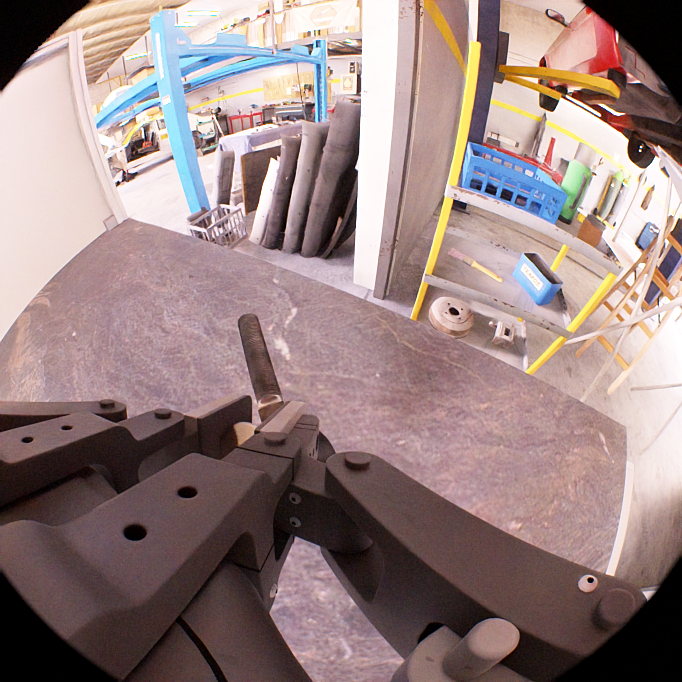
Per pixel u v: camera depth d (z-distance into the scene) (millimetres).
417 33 406
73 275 405
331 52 3440
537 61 1841
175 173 3884
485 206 553
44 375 232
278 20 2191
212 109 5958
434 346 274
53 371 239
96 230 512
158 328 293
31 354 255
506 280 863
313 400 237
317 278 1580
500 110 3323
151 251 419
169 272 368
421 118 784
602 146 2294
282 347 275
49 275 408
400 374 253
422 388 243
